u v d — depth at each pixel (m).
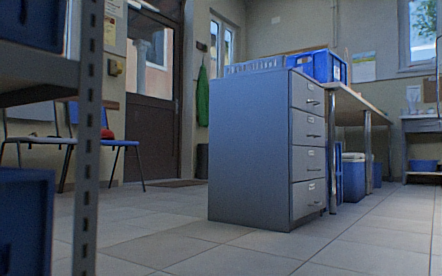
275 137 1.439
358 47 4.469
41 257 0.440
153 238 1.286
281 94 1.435
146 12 3.912
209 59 4.750
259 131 1.488
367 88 4.371
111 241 1.242
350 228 1.493
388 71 4.235
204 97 4.327
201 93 4.304
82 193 0.461
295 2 5.051
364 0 4.460
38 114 2.552
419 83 4.024
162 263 0.998
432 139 3.911
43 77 0.422
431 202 2.344
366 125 2.738
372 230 1.458
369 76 4.355
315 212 1.712
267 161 1.455
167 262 1.008
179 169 4.283
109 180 3.161
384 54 4.274
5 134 2.308
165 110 4.142
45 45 0.442
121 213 1.813
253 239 1.280
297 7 5.026
